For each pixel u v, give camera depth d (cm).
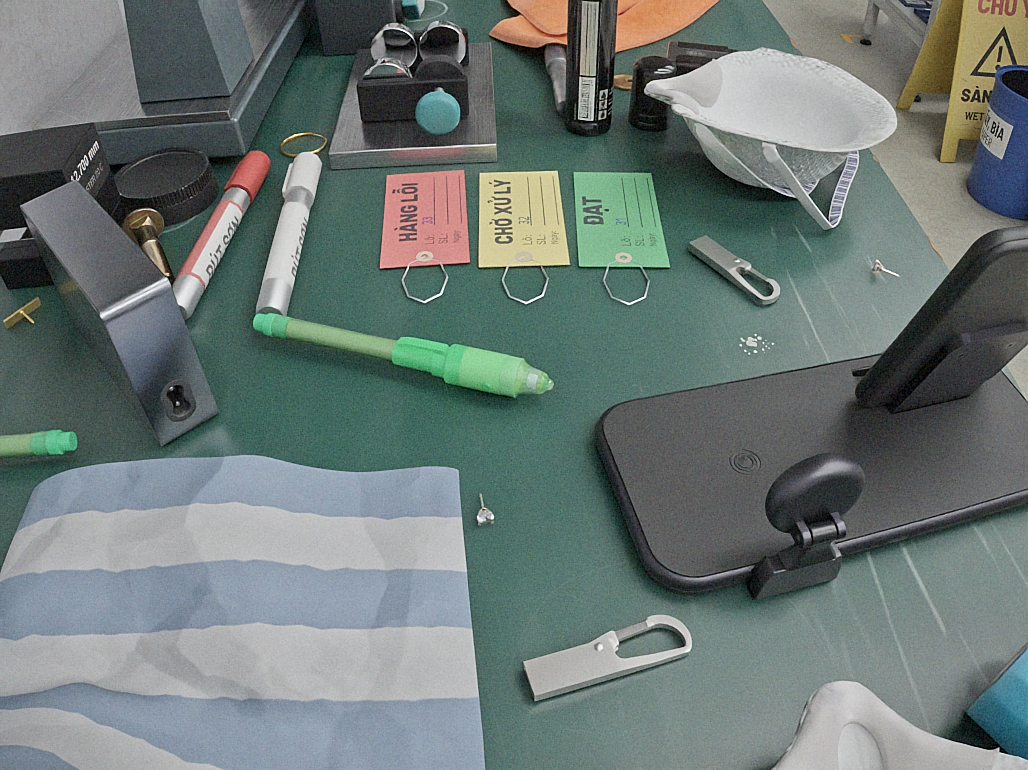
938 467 29.2
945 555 27.6
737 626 26.1
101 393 34.4
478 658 25.5
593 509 29.7
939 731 22.9
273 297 36.7
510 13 65.8
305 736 23.3
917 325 26.4
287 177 45.0
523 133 50.2
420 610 25.8
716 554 26.9
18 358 36.2
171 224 43.8
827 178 46.1
